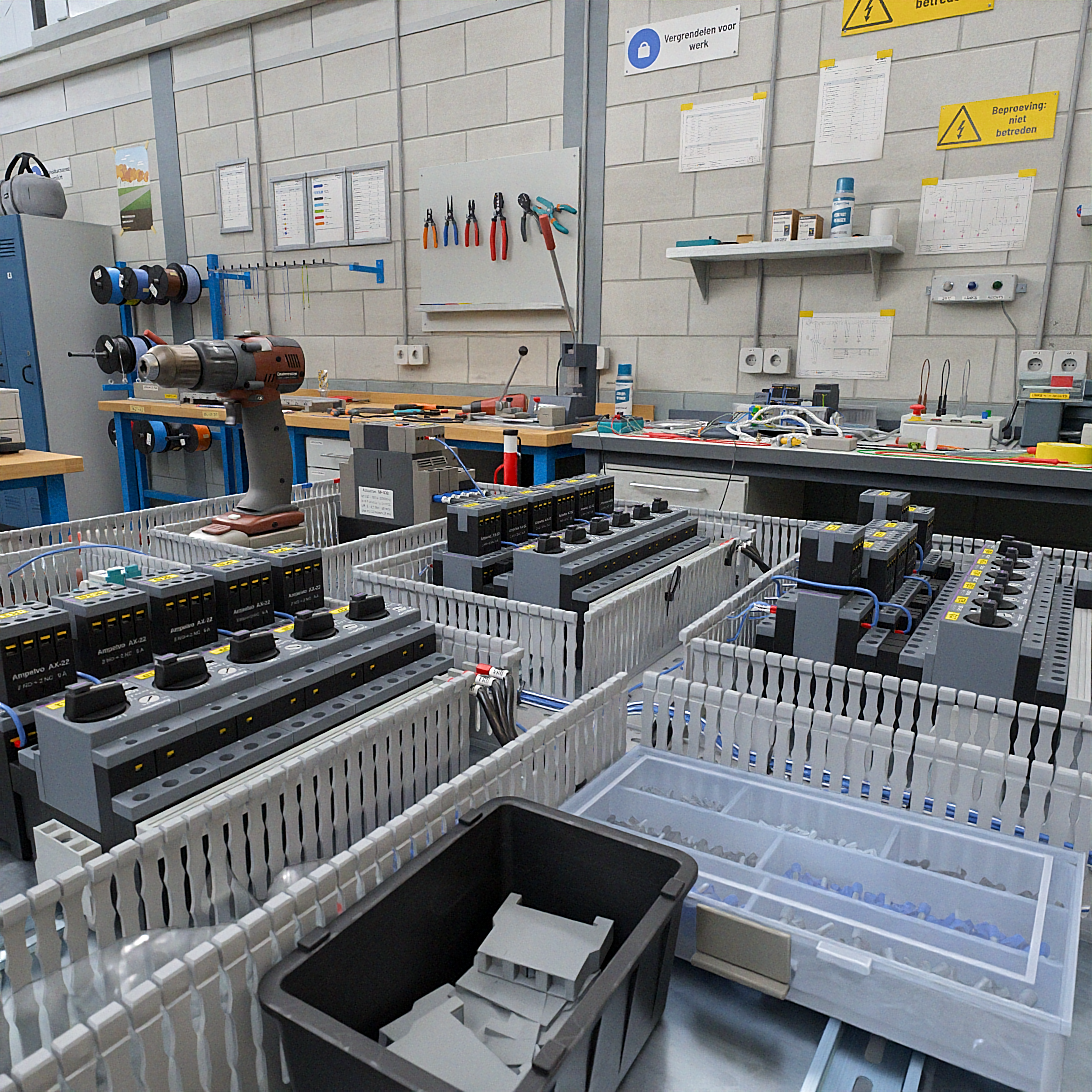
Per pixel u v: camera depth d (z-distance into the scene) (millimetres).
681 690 481
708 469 2370
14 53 4875
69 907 303
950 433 2273
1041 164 2374
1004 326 2497
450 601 667
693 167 2902
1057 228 2369
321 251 3911
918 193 2552
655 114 2942
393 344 3782
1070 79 2303
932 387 2632
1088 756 445
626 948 283
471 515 758
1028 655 524
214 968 265
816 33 2620
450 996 324
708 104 2835
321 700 476
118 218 4683
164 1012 339
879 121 2569
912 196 2562
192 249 4397
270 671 457
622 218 3080
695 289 2983
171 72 4221
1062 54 2302
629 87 2973
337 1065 253
